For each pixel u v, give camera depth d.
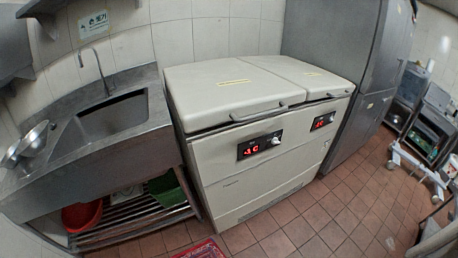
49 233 0.409
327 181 1.374
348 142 1.070
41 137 0.305
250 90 0.506
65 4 0.219
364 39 0.594
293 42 1.033
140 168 0.519
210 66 0.739
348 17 0.602
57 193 0.320
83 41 0.439
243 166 0.632
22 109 0.293
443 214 0.880
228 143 0.510
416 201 1.109
